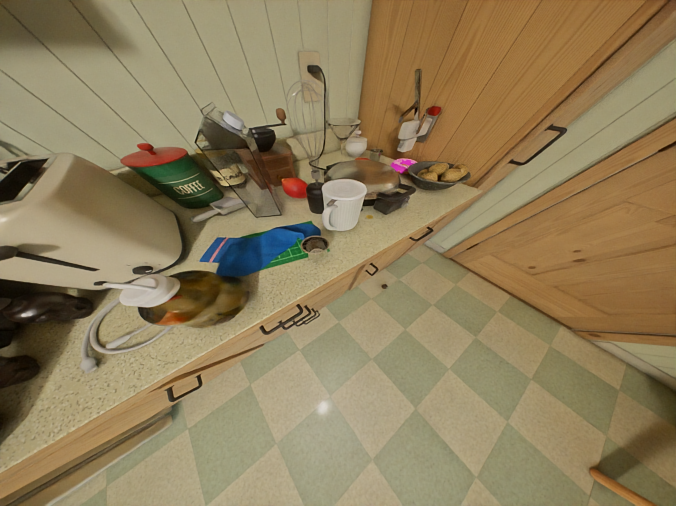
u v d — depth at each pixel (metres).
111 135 0.363
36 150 0.327
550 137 0.516
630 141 0.499
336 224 0.345
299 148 0.612
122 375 0.210
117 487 0.626
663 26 0.248
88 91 0.308
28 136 0.311
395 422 0.738
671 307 0.652
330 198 0.278
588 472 0.650
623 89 0.460
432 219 0.414
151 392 0.323
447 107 0.442
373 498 0.611
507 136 0.397
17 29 0.240
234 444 0.696
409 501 0.607
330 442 0.700
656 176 0.504
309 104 0.529
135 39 0.293
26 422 0.183
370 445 0.694
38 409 0.190
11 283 0.261
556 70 0.300
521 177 0.725
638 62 0.351
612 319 0.813
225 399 0.788
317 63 0.454
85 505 0.601
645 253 0.613
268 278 0.303
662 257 0.591
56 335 0.240
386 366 0.872
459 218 1.058
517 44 0.312
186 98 0.379
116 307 0.267
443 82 0.417
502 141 0.408
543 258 0.863
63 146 0.340
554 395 0.798
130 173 0.415
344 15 0.412
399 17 0.401
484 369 0.864
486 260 1.109
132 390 0.201
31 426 0.181
